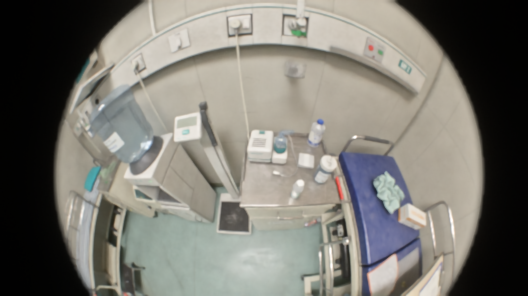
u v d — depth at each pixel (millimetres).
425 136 457
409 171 671
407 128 637
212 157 745
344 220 931
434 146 382
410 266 306
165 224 1183
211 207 1228
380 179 528
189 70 414
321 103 618
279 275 989
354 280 418
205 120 509
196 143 857
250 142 579
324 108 644
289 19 238
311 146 700
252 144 571
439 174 352
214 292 856
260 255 1095
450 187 242
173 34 204
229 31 269
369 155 713
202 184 1058
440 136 307
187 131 505
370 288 313
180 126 502
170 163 625
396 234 433
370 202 543
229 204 1285
